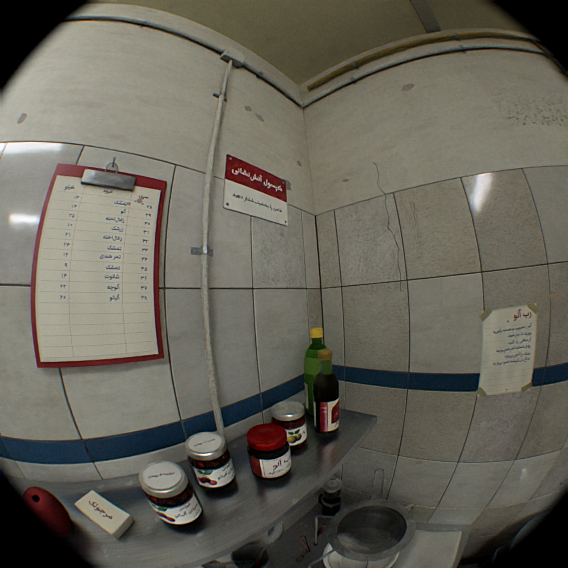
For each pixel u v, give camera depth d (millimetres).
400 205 510
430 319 457
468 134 350
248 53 512
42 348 143
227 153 444
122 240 266
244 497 209
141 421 251
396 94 472
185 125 355
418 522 319
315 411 399
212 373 356
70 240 197
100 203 235
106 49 136
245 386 428
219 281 412
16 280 122
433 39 287
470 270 391
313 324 635
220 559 209
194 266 373
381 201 547
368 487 496
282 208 574
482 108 293
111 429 206
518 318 298
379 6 241
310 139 716
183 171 359
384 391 522
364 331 578
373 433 526
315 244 685
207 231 379
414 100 436
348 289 617
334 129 643
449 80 334
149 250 301
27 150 99
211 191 410
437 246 448
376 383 541
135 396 256
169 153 333
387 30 361
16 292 121
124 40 159
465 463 311
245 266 465
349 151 608
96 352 214
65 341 177
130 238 277
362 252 589
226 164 438
